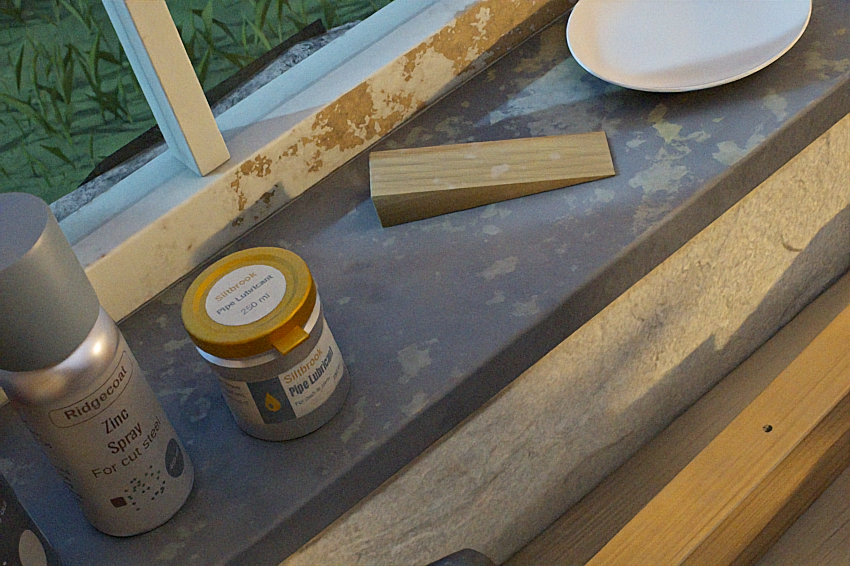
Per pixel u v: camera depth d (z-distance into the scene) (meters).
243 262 0.831
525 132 0.987
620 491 0.988
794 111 0.937
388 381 0.856
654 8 1.039
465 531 0.936
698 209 0.911
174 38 0.896
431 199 0.938
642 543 0.870
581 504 0.989
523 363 0.872
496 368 0.859
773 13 1.000
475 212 0.942
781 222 1.002
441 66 1.026
